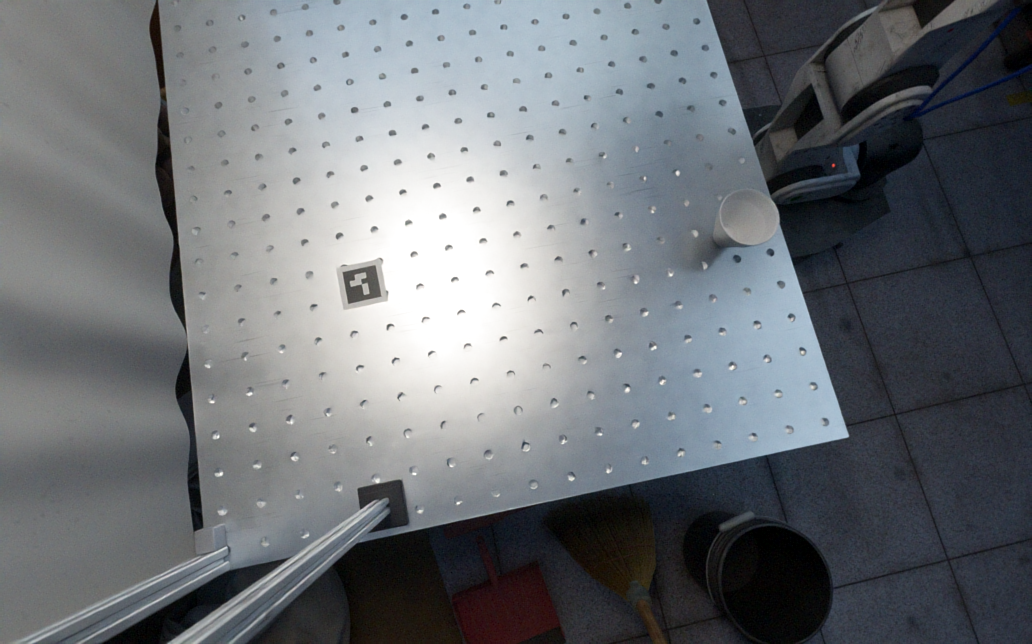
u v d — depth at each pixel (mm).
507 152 768
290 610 1101
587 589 1322
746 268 735
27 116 532
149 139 750
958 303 1476
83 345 537
